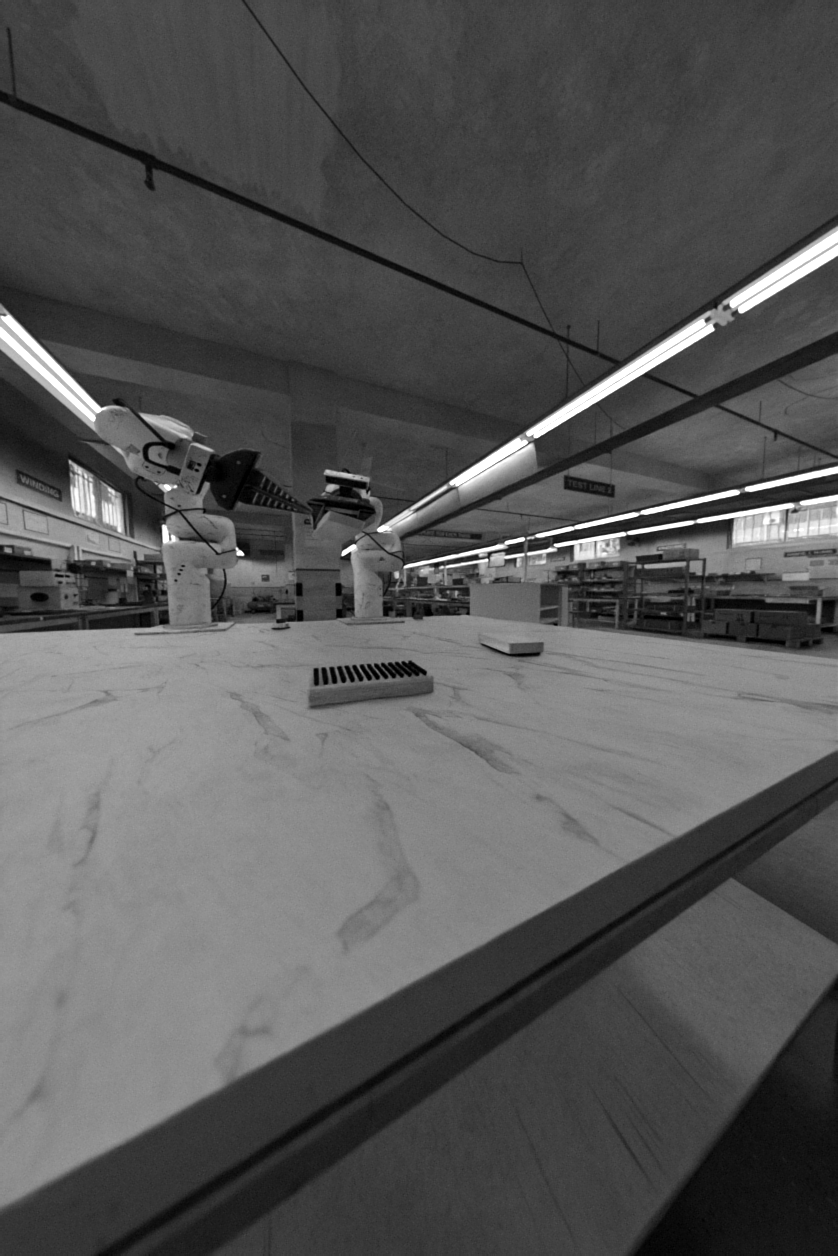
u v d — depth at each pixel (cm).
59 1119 6.1
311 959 8.7
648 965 43.8
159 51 107.7
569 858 12.0
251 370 242.7
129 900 10.4
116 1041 7.1
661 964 43.9
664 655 49.5
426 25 103.0
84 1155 5.7
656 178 141.4
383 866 11.6
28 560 267.9
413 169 138.0
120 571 407.3
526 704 28.3
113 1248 7.0
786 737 21.7
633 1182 27.7
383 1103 9.2
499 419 335.8
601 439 384.5
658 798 15.4
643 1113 31.4
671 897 15.0
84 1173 5.6
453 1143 29.7
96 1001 7.8
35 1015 7.6
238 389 246.1
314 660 47.0
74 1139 5.9
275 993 8.0
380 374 267.9
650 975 42.7
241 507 682.9
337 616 276.5
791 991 40.9
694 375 271.0
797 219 157.3
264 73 112.3
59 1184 5.5
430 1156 29.1
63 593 242.0
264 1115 6.8
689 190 145.7
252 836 13.1
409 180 141.7
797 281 188.9
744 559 620.1
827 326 221.3
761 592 599.8
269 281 187.4
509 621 107.0
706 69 111.9
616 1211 26.4
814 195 147.8
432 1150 29.4
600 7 99.9
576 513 749.5
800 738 21.6
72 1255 5.6
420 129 126.1
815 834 90.0
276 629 86.6
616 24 102.9
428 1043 10.1
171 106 119.8
